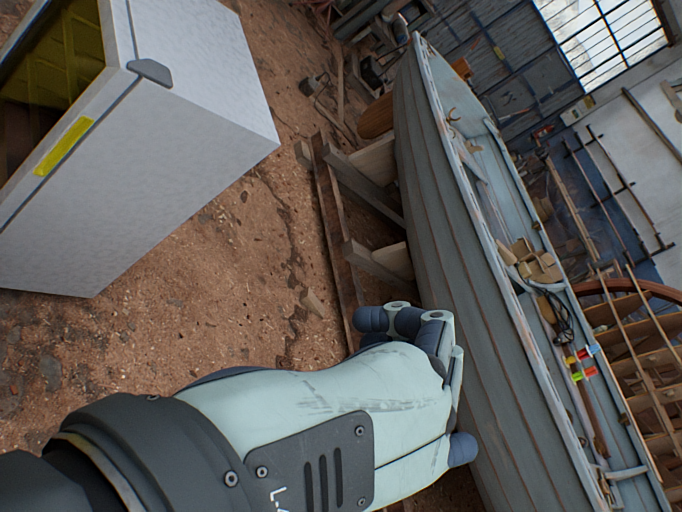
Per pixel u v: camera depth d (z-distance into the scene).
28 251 1.340
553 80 10.813
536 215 3.733
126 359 1.693
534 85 10.891
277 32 4.239
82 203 1.252
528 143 11.925
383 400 0.160
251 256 2.517
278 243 2.757
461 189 2.375
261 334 2.303
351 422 0.153
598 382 3.155
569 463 1.781
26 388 1.381
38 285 1.498
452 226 2.411
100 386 1.569
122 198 1.290
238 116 1.219
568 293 3.444
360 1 5.382
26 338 1.449
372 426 0.156
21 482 0.098
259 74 3.569
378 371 0.164
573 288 5.889
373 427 0.157
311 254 2.954
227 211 2.535
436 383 0.171
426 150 2.734
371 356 0.169
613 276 8.830
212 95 1.171
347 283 2.839
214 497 0.115
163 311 1.921
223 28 1.382
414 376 0.168
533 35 10.183
